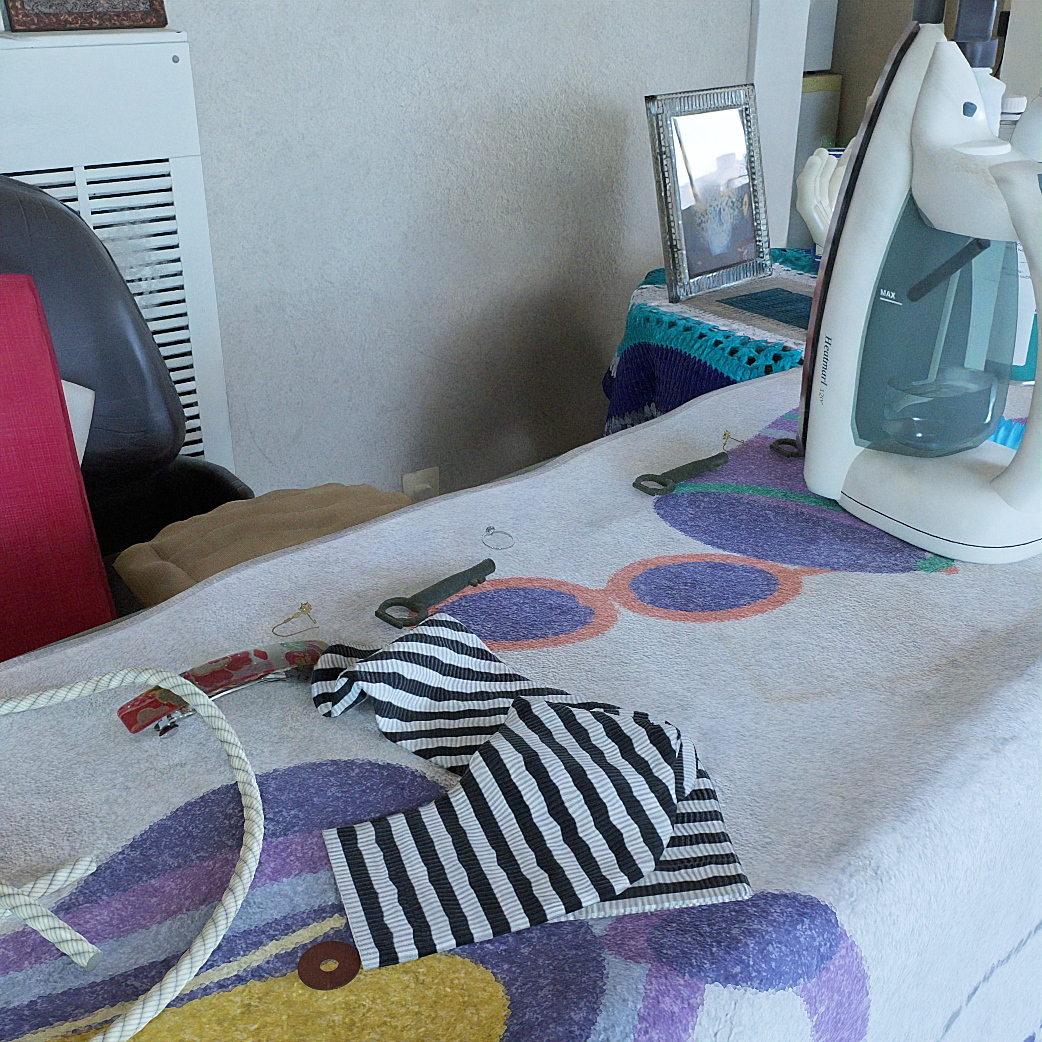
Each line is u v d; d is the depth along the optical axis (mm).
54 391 887
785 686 563
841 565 674
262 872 450
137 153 1409
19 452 852
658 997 382
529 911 425
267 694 557
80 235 1141
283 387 1772
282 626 613
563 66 1853
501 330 1962
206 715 509
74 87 1345
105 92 1366
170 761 511
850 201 689
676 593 645
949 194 642
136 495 1355
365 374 1844
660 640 601
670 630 610
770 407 906
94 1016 389
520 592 646
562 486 770
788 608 630
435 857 452
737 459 814
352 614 624
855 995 423
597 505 747
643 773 479
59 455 873
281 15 1578
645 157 2006
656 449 829
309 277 1734
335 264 1750
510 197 1882
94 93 1359
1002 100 959
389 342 1849
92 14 1392
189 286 1502
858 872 439
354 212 1738
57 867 452
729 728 533
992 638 600
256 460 1789
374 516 1021
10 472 844
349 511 1037
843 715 542
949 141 650
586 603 635
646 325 1648
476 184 1838
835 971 414
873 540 703
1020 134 894
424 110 1744
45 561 849
